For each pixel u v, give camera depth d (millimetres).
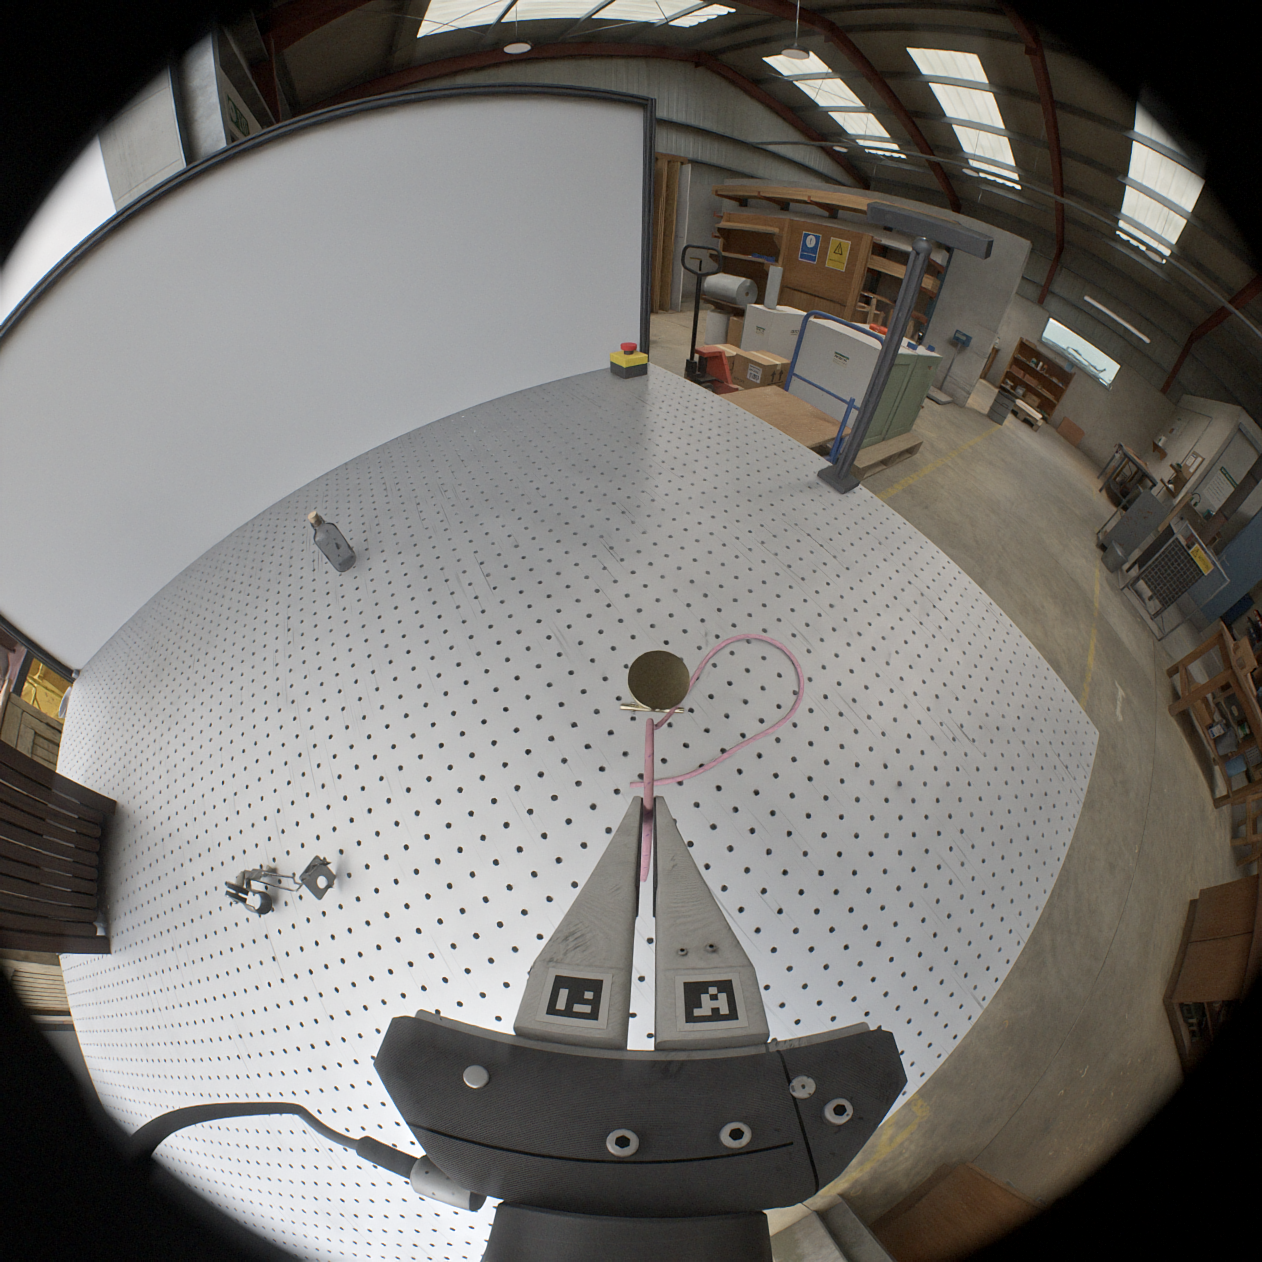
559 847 282
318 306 384
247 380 381
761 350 2508
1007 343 4557
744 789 311
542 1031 55
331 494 571
